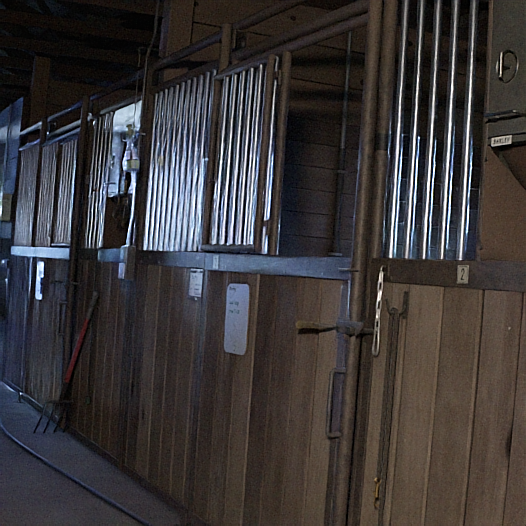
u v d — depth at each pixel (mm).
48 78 8651
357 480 3135
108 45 12714
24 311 7953
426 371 2847
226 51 4271
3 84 14478
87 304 6189
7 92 14506
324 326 3190
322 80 5853
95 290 6032
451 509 2683
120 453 5381
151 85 5334
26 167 8329
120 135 5320
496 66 2628
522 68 2531
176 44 5334
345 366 3136
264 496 3605
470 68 2757
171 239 4899
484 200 2654
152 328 5026
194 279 4512
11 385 8233
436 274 2826
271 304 3658
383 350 3062
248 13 5622
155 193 5204
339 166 5882
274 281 3649
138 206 5353
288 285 3544
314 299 3366
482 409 2599
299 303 3462
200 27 5493
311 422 3336
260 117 3805
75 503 4534
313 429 3310
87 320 5975
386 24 3165
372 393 3102
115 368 5556
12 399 7661
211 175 4198
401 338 2978
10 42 10940
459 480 2662
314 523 3257
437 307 2821
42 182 7393
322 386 3276
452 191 6299
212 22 5523
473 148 6368
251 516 3690
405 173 6132
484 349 2612
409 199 3003
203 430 4173
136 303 5294
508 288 2531
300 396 3408
